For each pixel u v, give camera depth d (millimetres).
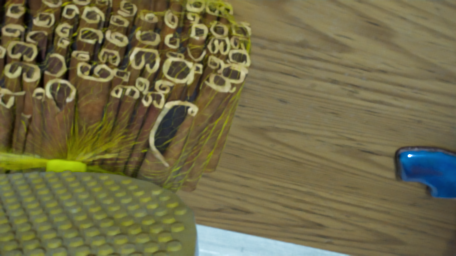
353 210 387
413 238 418
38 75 206
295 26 261
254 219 398
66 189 143
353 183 362
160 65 237
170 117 221
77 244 114
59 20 223
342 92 295
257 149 334
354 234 414
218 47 230
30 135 215
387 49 271
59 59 215
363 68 281
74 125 219
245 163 345
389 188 366
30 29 238
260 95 297
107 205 133
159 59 221
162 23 241
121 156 237
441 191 353
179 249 110
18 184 150
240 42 238
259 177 357
